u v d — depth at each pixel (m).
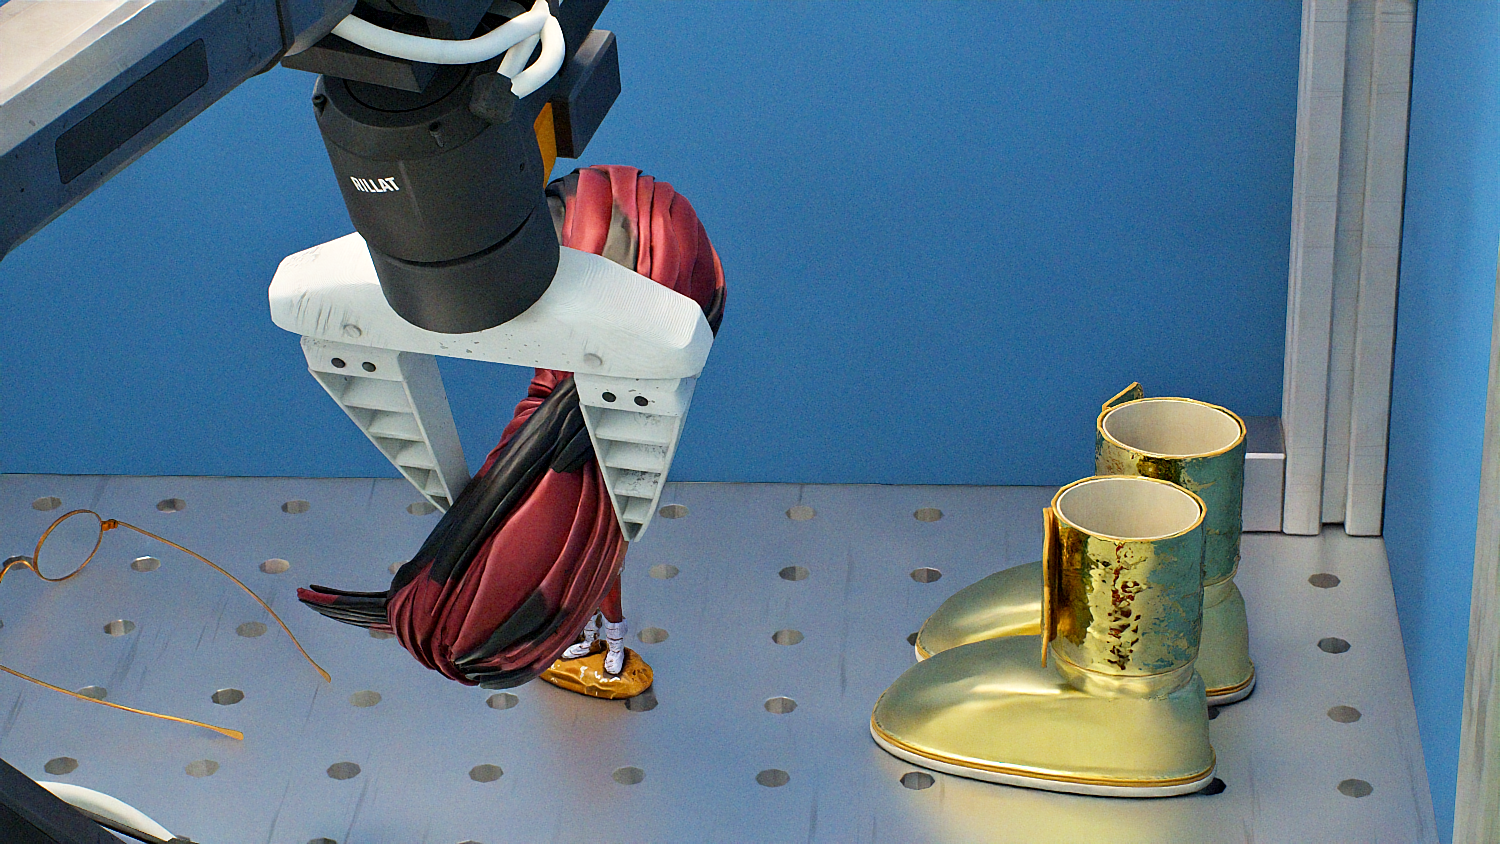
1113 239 1.501
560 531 1.194
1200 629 1.329
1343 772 1.354
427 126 1.041
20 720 1.405
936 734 1.356
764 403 1.544
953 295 1.517
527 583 1.191
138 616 1.473
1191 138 1.479
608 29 1.473
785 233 1.509
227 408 1.561
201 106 0.930
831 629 1.453
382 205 1.062
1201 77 1.467
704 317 1.125
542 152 1.134
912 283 1.515
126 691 1.422
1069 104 1.476
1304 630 1.445
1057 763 1.343
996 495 1.548
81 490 1.569
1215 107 1.472
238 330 1.544
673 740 1.383
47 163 0.877
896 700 1.371
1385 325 1.467
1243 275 1.504
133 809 1.042
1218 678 1.394
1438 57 1.339
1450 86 1.302
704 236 1.256
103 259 1.533
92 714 1.407
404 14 1.003
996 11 1.460
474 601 1.191
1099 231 1.500
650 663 1.433
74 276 1.538
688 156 1.496
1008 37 1.464
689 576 1.493
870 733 1.384
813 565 1.499
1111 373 1.528
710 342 1.127
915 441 1.548
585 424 1.208
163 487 1.569
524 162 1.072
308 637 1.456
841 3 1.462
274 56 0.960
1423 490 1.371
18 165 0.868
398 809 1.345
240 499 1.559
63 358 1.555
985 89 1.475
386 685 1.422
